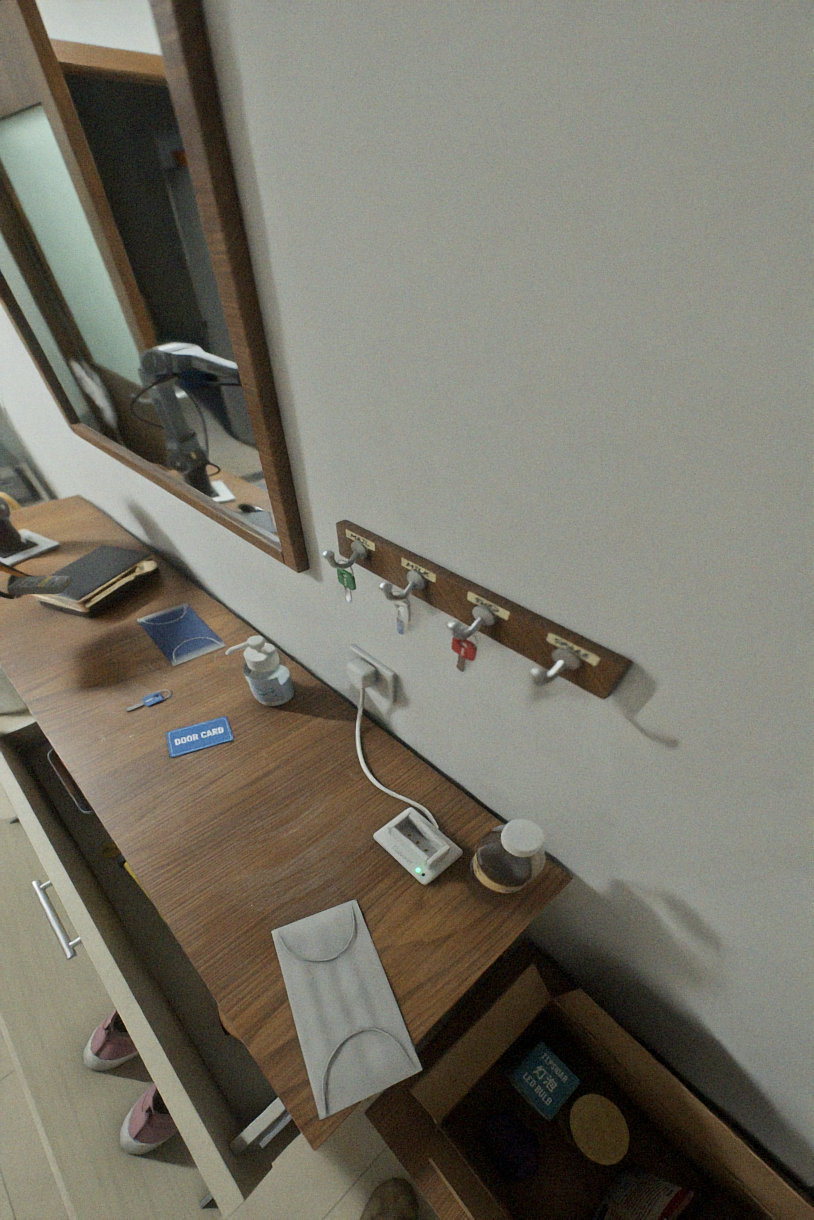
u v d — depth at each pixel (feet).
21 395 3.973
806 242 0.576
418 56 0.734
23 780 2.461
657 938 1.871
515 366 0.915
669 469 0.833
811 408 0.660
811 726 0.929
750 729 1.027
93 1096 2.154
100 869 2.362
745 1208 1.990
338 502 1.617
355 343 1.156
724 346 0.685
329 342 1.213
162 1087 1.546
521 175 0.732
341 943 1.779
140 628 3.108
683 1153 2.252
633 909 1.868
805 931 1.275
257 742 2.453
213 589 3.383
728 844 1.283
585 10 0.589
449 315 0.947
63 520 4.165
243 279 1.245
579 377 0.846
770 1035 1.713
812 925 1.244
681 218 0.639
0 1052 3.580
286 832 2.101
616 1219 2.040
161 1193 1.968
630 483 0.894
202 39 0.947
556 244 0.753
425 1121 2.401
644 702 1.192
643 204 0.656
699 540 0.869
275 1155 2.199
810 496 0.718
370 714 2.647
